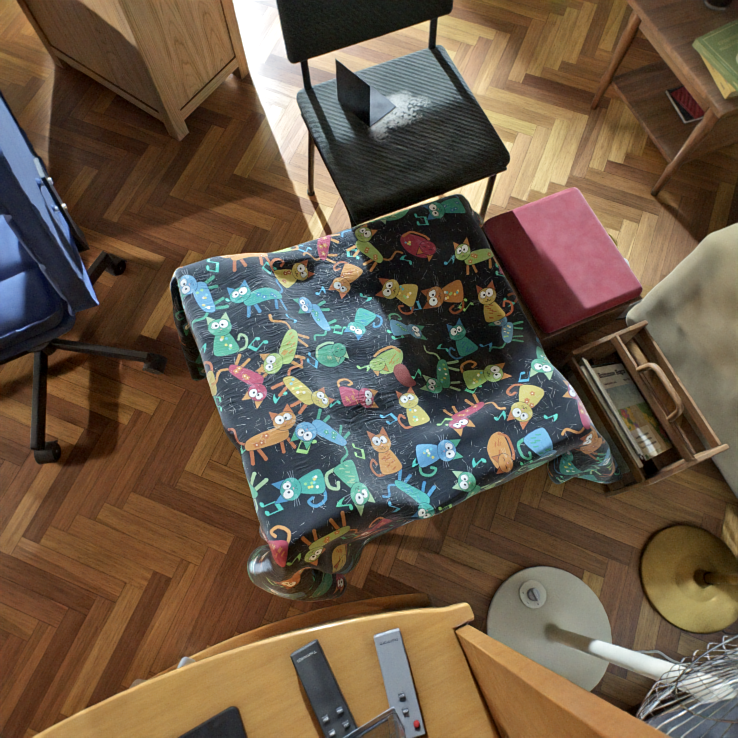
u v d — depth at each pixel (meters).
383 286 1.308
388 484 1.102
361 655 0.908
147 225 1.918
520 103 2.099
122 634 1.504
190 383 1.734
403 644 0.897
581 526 1.600
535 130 2.058
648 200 1.961
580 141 2.043
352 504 1.021
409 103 1.481
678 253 1.892
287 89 2.115
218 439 1.677
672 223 1.931
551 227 1.567
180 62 1.844
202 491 1.627
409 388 1.232
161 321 1.802
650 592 1.527
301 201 1.954
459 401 1.242
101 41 1.797
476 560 1.569
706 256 1.321
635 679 1.475
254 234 1.909
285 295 1.199
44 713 1.444
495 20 2.233
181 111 1.957
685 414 1.618
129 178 1.981
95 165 1.998
